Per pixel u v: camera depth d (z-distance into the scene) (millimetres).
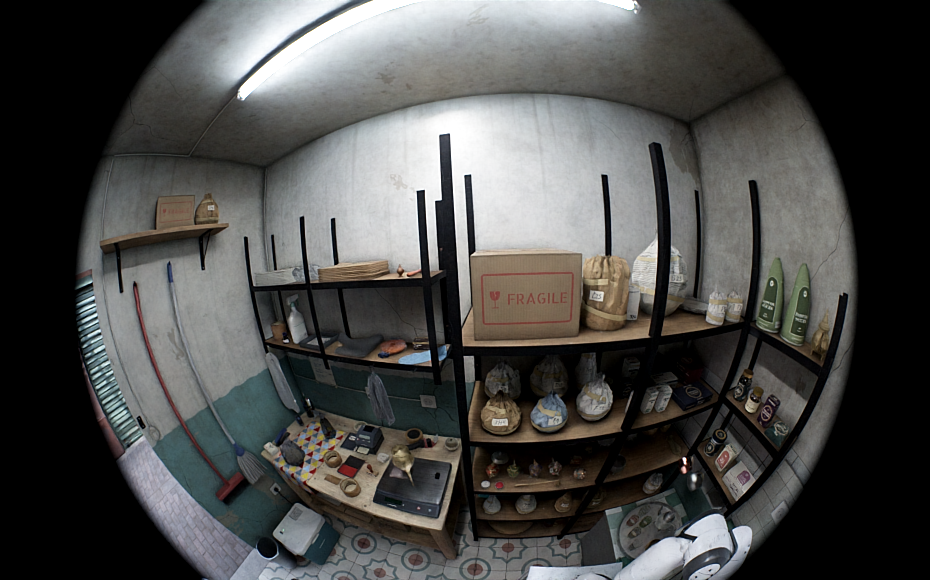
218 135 459
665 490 646
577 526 855
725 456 317
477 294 612
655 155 411
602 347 546
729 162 436
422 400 1141
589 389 696
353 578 487
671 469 715
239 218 895
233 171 770
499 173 860
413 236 969
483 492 752
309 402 1265
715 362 638
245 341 952
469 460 702
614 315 595
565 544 788
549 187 842
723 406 507
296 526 625
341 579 444
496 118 805
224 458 541
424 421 1188
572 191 830
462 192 900
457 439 1162
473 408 863
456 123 834
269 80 357
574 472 756
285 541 468
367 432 1057
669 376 733
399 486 777
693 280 796
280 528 547
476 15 320
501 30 383
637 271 707
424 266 758
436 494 746
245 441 749
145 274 287
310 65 388
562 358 985
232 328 865
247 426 809
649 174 742
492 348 592
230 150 629
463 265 964
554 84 658
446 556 770
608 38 316
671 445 704
